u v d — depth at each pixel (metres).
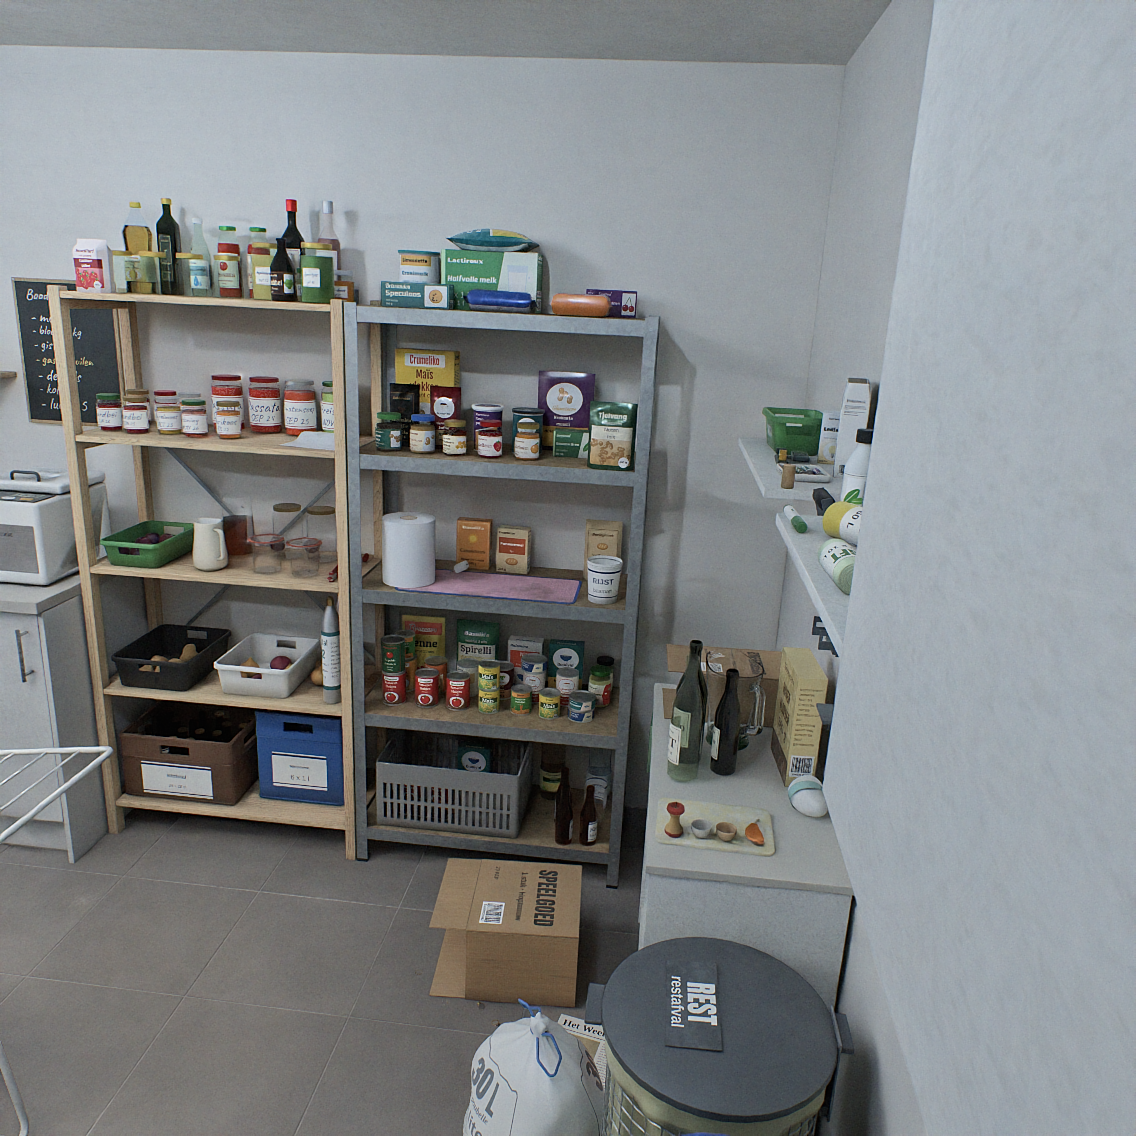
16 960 2.525
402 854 3.086
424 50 2.641
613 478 2.580
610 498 3.005
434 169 2.777
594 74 2.654
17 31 2.650
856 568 0.614
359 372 2.980
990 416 0.383
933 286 0.482
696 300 2.800
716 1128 1.369
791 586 2.842
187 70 2.775
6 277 3.021
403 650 2.917
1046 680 0.310
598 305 2.558
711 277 2.776
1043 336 0.335
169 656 3.240
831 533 1.331
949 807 0.396
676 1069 1.406
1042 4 0.360
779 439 2.100
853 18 2.170
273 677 2.923
